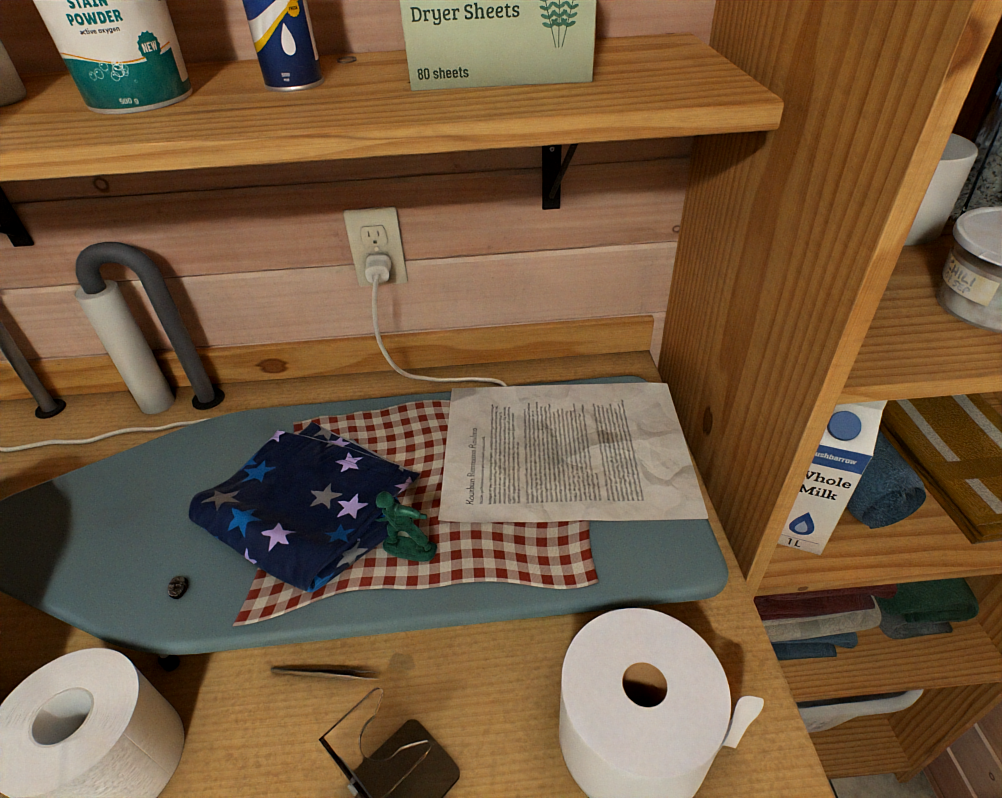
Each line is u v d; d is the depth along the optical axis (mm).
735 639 627
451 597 582
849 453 667
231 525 629
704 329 801
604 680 500
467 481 686
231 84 613
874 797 1298
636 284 925
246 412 788
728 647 621
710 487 824
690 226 822
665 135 521
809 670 1009
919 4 387
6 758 476
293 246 844
